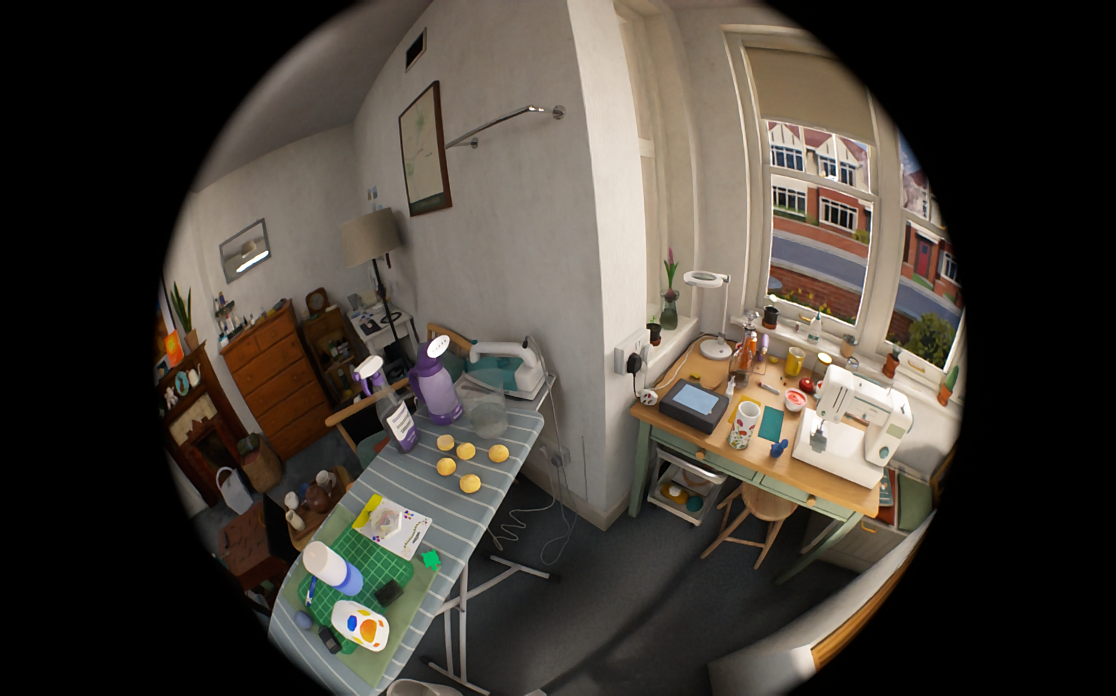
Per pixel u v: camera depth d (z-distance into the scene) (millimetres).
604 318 772
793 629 411
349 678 155
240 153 735
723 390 1003
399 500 560
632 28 614
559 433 1187
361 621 248
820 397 610
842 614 217
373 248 1260
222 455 1312
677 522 1285
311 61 451
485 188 845
